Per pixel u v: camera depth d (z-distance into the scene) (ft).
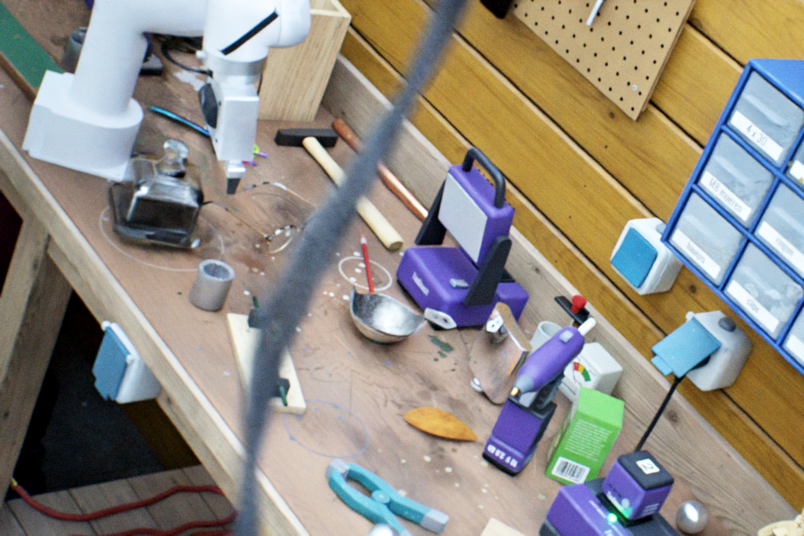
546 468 7.254
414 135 8.790
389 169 8.852
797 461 7.240
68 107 7.741
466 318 7.889
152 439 10.872
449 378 7.573
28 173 7.632
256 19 6.635
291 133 8.747
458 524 6.736
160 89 8.749
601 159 7.953
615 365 7.746
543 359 6.777
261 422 1.422
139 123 7.905
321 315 7.591
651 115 7.717
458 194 7.763
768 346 7.312
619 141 7.866
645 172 7.762
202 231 7.784
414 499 6.758
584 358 7.723
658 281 7.571
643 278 7.543
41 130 7.725
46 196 7.534
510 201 8.409
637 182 7.800
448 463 7.044
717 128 6.734
